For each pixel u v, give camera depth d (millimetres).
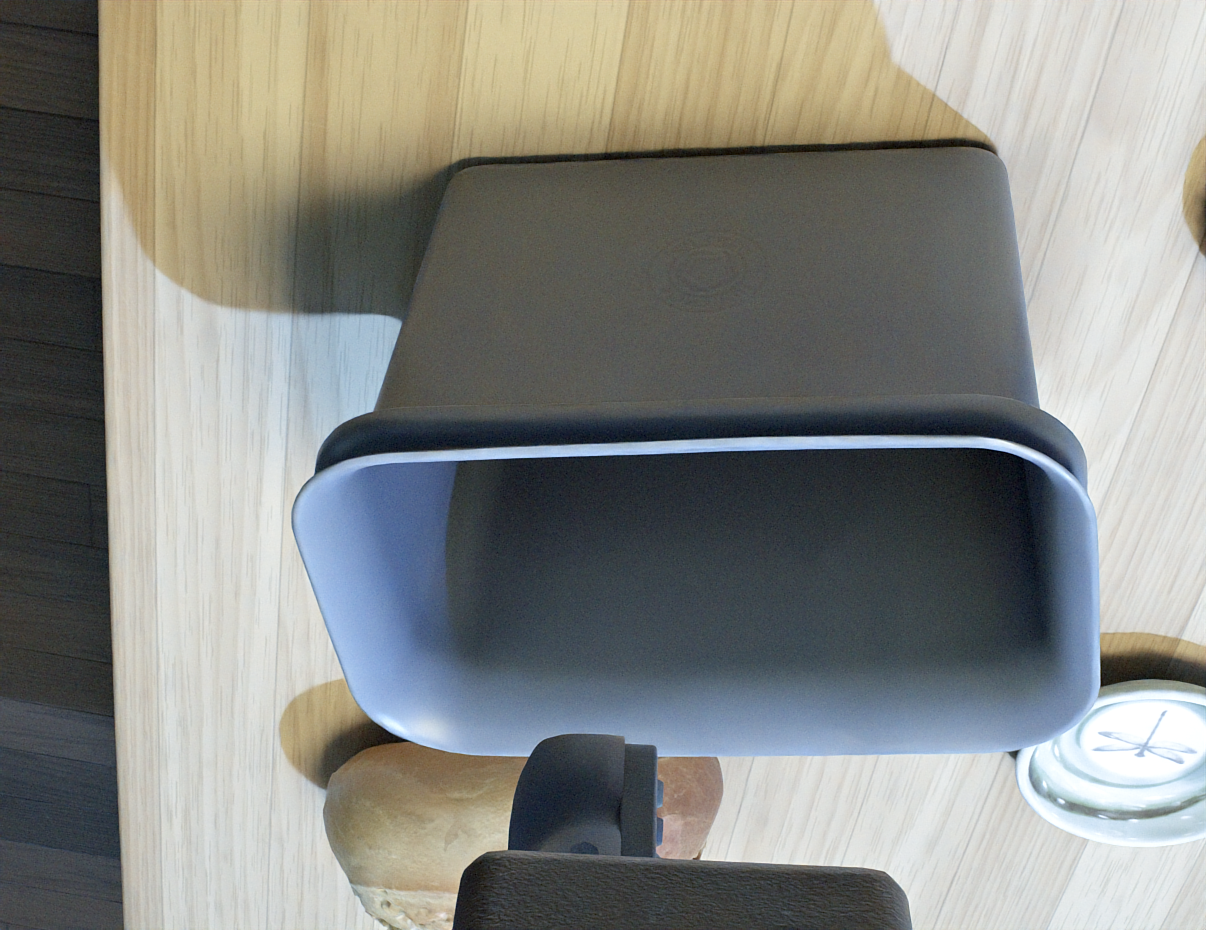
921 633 809
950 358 744
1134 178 814
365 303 889
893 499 836
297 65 816
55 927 2887
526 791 283
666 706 812
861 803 1066
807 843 1090
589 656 822
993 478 837
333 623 782
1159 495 917
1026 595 804
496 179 825
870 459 846
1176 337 862
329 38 807
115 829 2729
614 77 807
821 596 820
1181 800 1024
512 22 796
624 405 731
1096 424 895
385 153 839
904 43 786
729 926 188
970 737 796
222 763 1091
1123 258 839
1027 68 788
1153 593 955
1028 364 750
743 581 827
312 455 947
